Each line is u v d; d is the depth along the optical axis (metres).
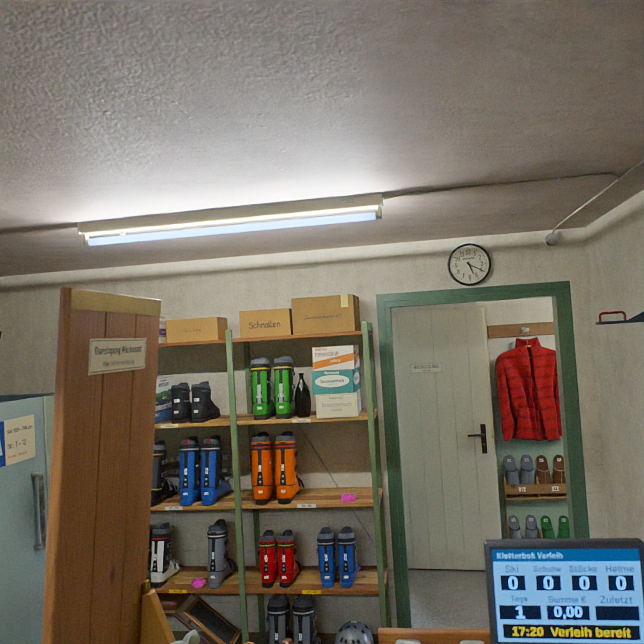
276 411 3.207
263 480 3.197
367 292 3.470
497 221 2.960
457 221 2.896
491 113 1.486
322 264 3.516
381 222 2.804
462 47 1.133
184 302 3.642
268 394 3.250
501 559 1.248
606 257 2.963
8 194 1.946
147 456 1.514
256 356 3.562
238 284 3.592
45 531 2.785
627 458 2.855
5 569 2.584
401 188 2.183
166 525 3.438
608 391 3.072
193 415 3.266
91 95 1.243
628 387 2.778
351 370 3.125
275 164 1.798
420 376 4.601
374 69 1.203
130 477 1.426
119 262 3.540
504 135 1.660
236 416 3.215
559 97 1.409
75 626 1.211
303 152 1.701
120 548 1.389
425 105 1.408
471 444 4.504
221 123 1.443
